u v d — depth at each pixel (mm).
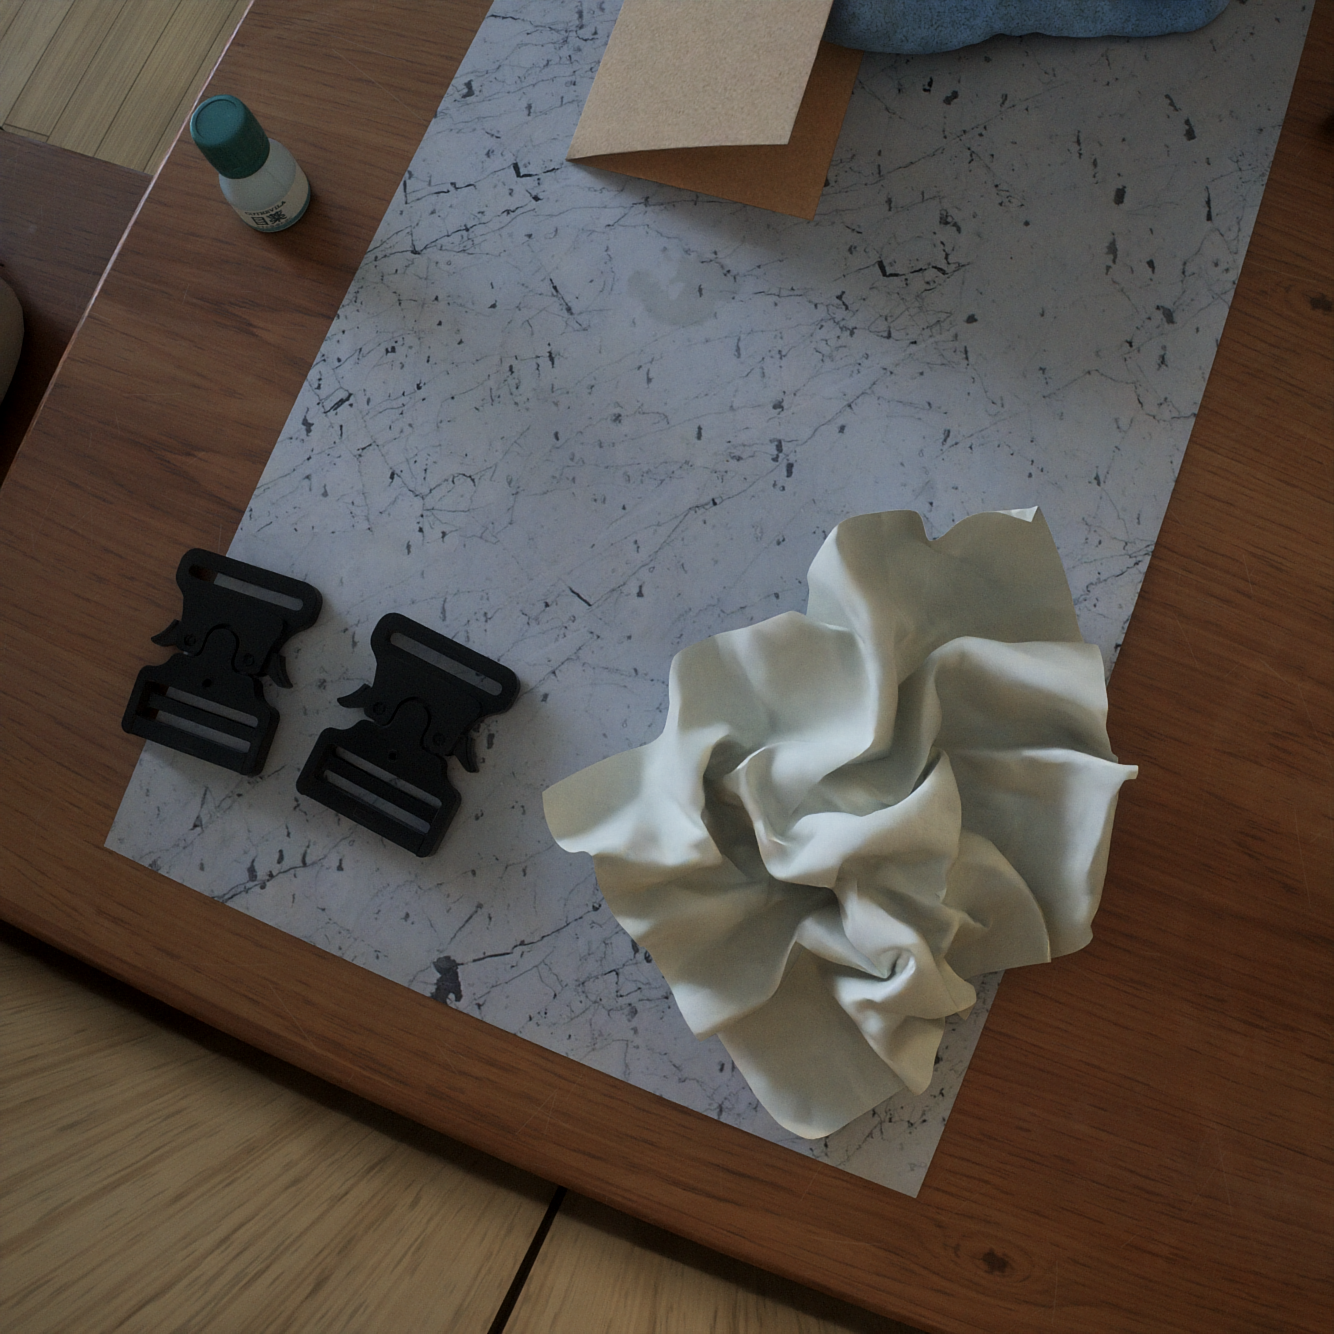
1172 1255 397
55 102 1302
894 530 412
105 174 705
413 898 426
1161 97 456
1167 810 419
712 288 452
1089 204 451
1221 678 424
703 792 395
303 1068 421
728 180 458
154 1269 269
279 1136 382
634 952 420
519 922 423
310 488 449
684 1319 366
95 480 454
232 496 451
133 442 456
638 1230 430
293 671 439
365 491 447
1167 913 414
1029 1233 401
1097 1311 396
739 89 422
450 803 420
